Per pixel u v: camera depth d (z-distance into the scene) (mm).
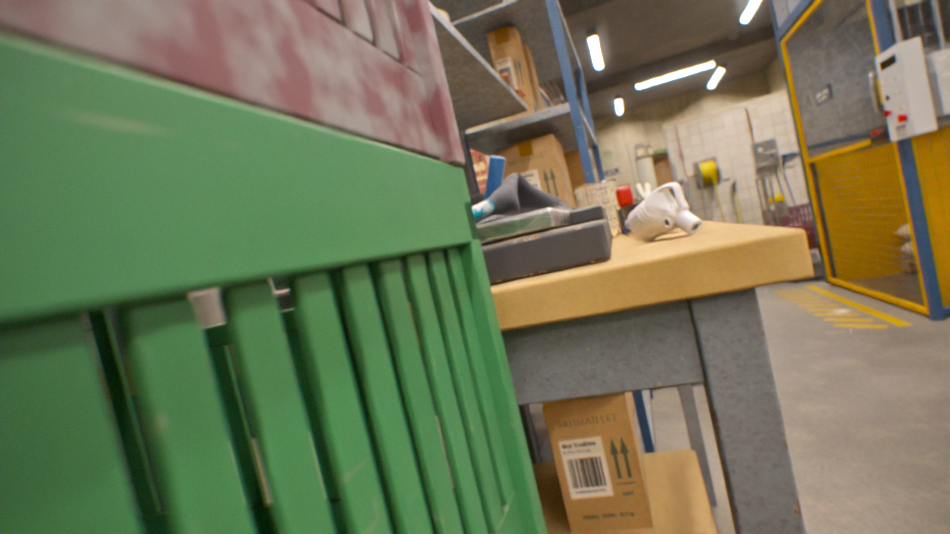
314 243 136
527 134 1696
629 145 9749
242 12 136
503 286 348
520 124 1548
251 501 333
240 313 116
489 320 271
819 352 2466
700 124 6816
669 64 6843
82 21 93
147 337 94
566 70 1490
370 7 221
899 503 1272
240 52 132
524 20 1655
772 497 308
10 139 72
